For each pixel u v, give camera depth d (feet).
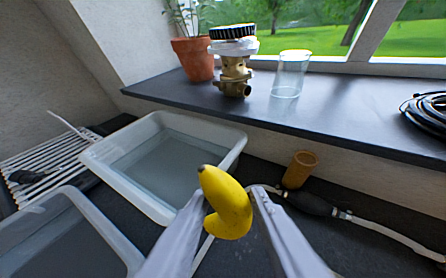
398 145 0.651
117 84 1.763
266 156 1.284
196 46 1.264
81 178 1.334
